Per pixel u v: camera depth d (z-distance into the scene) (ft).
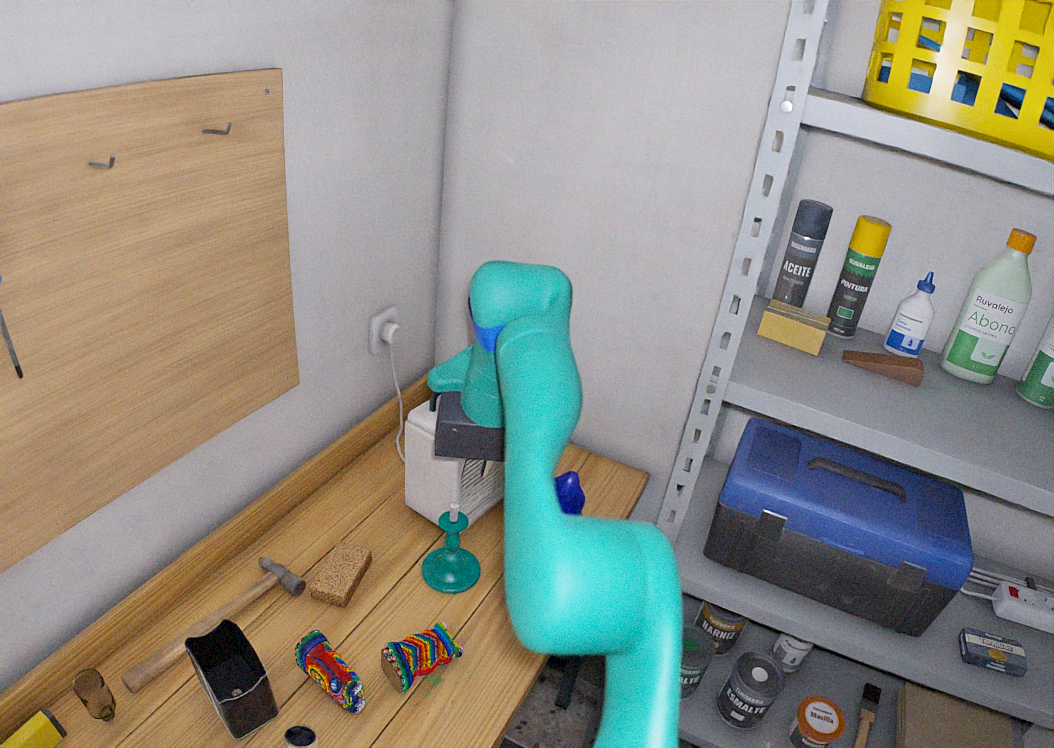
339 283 3.615
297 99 2.850
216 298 2.758
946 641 2.887
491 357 2.130
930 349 3.232
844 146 3.032
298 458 3.768
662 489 4.478
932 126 1.877
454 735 2.626
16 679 2.257
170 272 2.480
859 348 3.072
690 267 3.709
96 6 1.829
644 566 1.265
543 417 1.547
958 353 2.880
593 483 4.270
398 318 4.306
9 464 2.020
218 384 2.930
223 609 2.936
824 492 2.968
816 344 2.907
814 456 3.228
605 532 1.298
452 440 2.512
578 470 4.382
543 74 3.613
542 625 1.195
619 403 4.343
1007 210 2.763
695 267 3.695
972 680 2.671
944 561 2.654
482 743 2.608
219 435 3.098
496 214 4.167
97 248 2.132
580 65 3.491
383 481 4.042
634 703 1.224
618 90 3.456
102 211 2.102
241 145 2.597
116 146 2.064
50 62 1.763
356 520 3.711
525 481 1.414
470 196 4.199
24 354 1.976
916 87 2.178
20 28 1.627
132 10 1.955
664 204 3.621
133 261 2.297
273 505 3.522
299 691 2.700
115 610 2.639
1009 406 2.726
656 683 1.214
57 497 2.251
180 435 2.795
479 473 3.620
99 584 2.603
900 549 2.739
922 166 2.887
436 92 3.829
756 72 3.080
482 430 2.474
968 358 2.855
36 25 1.670
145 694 2.526
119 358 2.370
